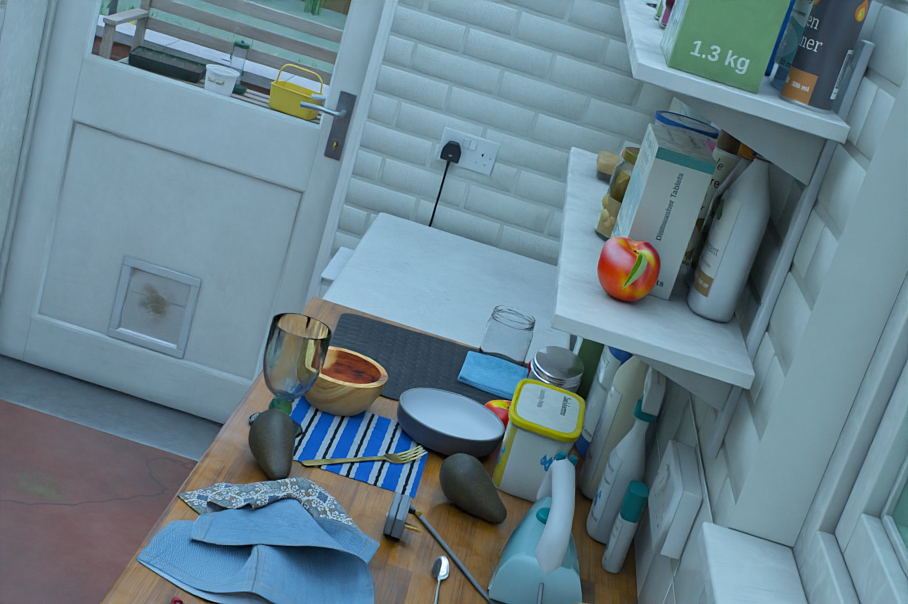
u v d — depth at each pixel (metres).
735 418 1.517
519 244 3.404
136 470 3.521
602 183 2.123
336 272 2.876
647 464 1.985
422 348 2.369
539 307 2.995
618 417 1.946
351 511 1.751
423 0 3.252
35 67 3.600
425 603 1.594
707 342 1.487
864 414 1.304
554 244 3.395
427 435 1.963
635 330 1.452
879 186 1.285
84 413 3.720
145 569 1.492
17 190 3.715
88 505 3.295
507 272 3.177
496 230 3.399
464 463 1.827
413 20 3.268
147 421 3.783
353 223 3.432
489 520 1.822
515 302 2.979
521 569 1.610
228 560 1.548
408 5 3.261
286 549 1.568
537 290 3.111
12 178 3.681
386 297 2.761
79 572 3.023
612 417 1.951
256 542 1.546
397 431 2.019
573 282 1.556
